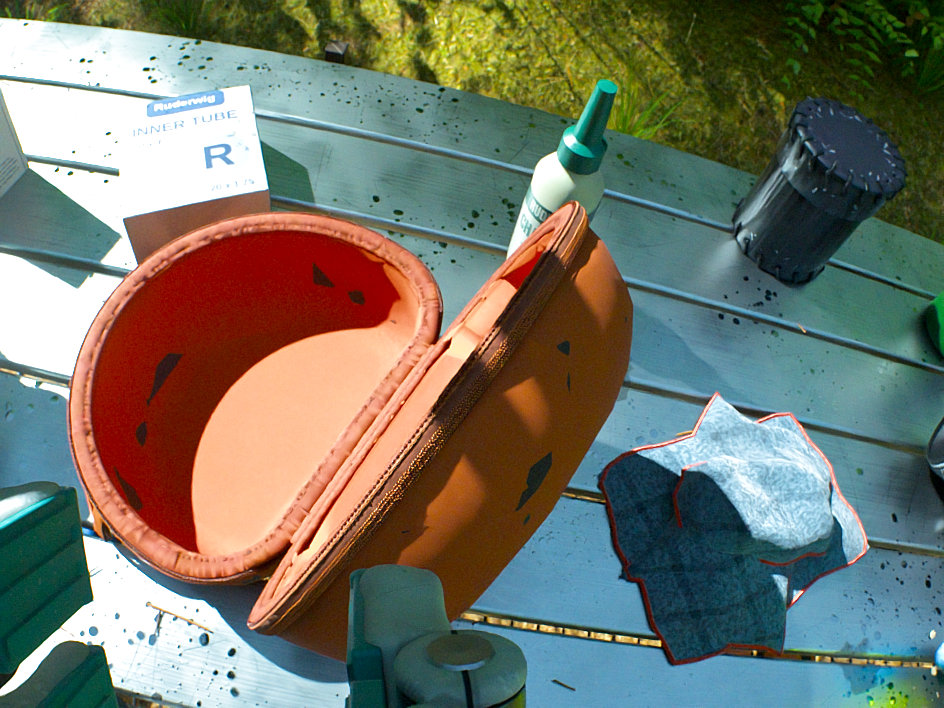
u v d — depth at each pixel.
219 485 0.331
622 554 0.382
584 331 0.209
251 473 0.339
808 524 0.386
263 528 0.329
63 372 0.335
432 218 0.451
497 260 0.450
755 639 0.377
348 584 0.189
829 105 0.459
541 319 0.199
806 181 0.441
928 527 0.454
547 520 0.382
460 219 0.457
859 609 0.411
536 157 0.501
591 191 0.374
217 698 0.293
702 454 0.414
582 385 0.207
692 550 0.376
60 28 0.439
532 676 0.342
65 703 0.081
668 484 0.407
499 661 0.076
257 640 0.311
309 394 0.366
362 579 0.097
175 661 0.294
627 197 0.510
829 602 0.408
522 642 0.349
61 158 0.391
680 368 0.452
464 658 0.075
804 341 0.495
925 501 0.464
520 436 0.193
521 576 0.364
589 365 0.209
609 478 0.401
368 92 0.487
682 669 0.365
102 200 0.387
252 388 0.358
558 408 0.200
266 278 0.373
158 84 0.439
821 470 0.434
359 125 0.470
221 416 0.346
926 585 0.433
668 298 0.476
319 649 0.219
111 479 0.273
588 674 0.351
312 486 0.297
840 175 0.422
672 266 0.490
